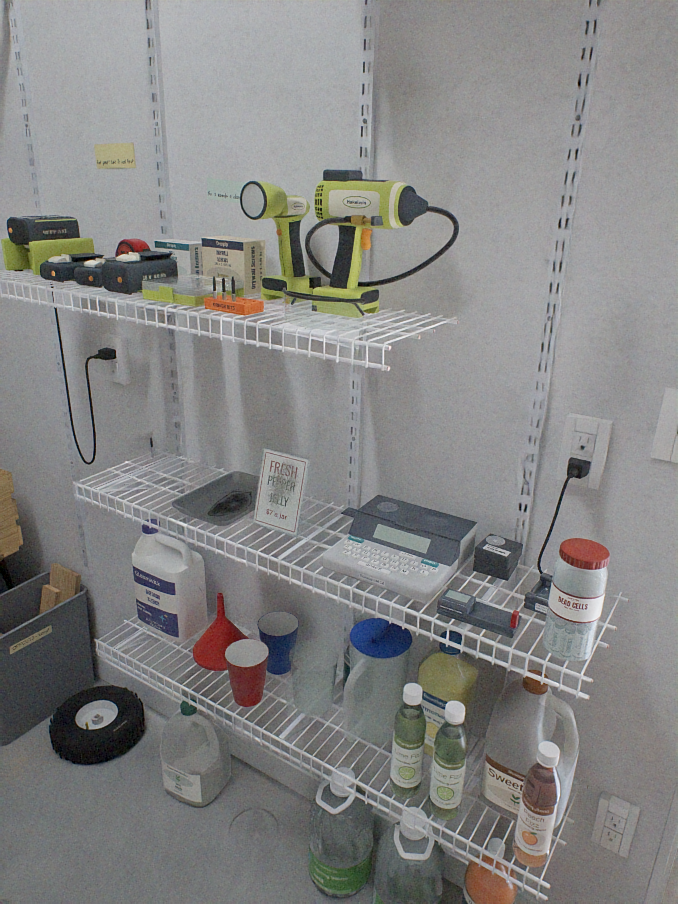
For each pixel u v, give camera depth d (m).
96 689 2.069
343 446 1.404
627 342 1.045
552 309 1.078
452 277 1.165
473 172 1.092
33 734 2.001
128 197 1.517
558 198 1.023
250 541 1.646
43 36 1.507
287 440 1.482
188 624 1.647
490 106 1.048
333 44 1.153
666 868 1.360
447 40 1.052
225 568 1.728
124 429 1.777
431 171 1.129
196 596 1.648
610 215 1.004
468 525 1.226
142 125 1.432
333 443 1.416
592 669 1.250
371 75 1.121
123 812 1.768
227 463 1.606
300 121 1.231
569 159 1.011
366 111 1.144
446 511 1.317
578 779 1.341
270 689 1.779
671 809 1.251
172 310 1.178
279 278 1.232
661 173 0.953
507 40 1.007
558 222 1.034
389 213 1.044
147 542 1.635
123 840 1.694
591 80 0.953
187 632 1.651
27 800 1.793
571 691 0.979
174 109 1.374
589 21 0.933
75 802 1.792
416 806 1.615
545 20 0.973
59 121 1.561
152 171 1.456
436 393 1.250
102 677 2.220
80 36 1.449
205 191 1.395
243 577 1.700
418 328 1.095
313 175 1.250
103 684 2.202
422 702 1.311
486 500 1.262
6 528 2.016
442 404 1.250
